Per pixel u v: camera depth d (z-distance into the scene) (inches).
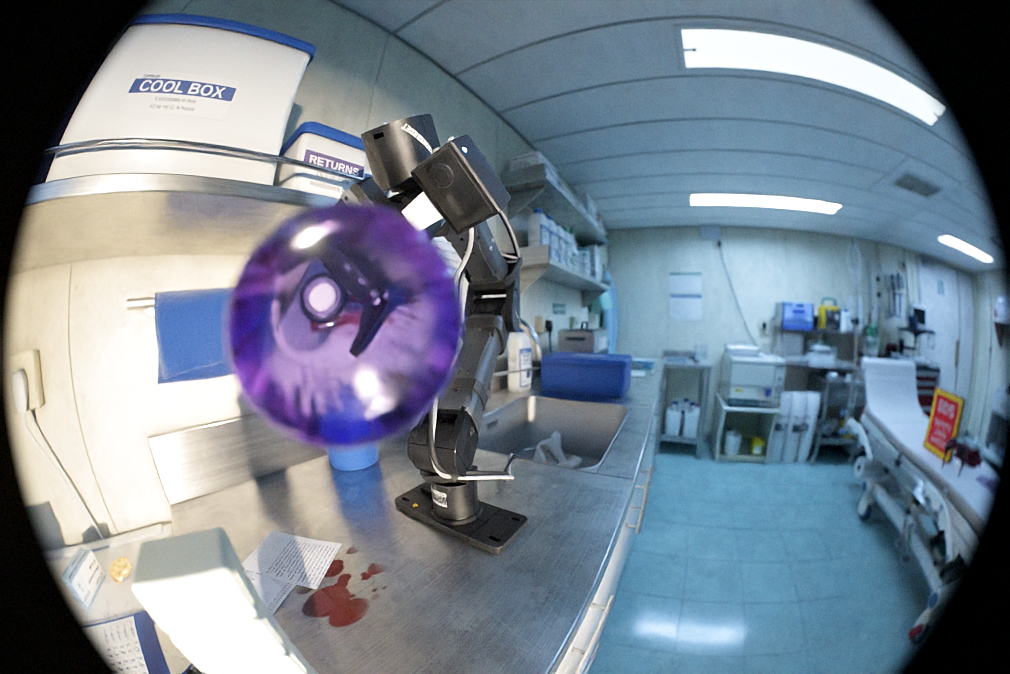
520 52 26.54
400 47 22.55
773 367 70.63
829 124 20.79
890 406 34.96
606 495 16.78
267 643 2.23
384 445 24.59
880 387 38.89
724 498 61.96
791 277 77.28
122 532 5.65
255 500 13.61
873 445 33.87
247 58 5.74
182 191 5.63
